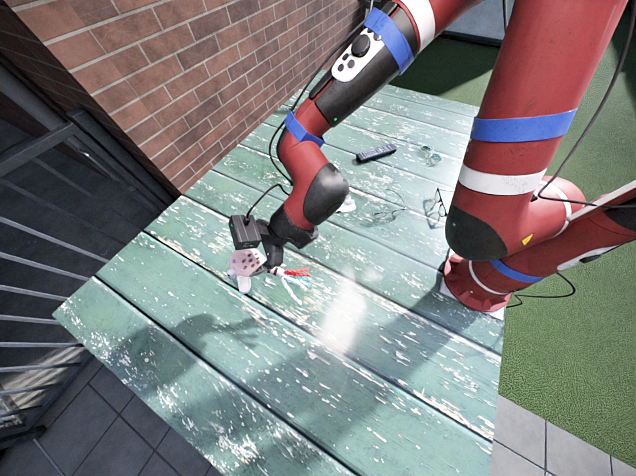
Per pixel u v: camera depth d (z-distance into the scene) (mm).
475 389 538
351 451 484
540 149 255
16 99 776
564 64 208
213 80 934
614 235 331
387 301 654
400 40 310
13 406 1132
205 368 570
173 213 837
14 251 1616
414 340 598
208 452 486
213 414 521
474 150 301
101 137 805
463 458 474
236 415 519
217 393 542
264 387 548
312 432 501
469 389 539
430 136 1058
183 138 924
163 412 524
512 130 253
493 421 506
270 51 1147
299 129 378
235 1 874
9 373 1207
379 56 322
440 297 657
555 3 190
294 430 504
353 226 794
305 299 660
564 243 391
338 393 539
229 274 499
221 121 1060
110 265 727
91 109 714
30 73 729
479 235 352
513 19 216
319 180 359
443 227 786
